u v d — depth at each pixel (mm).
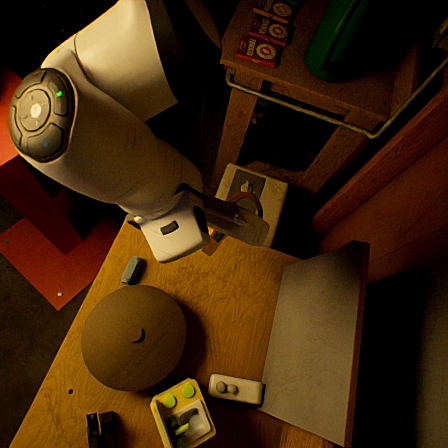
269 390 574
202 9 284
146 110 321
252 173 1207
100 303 577
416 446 469
